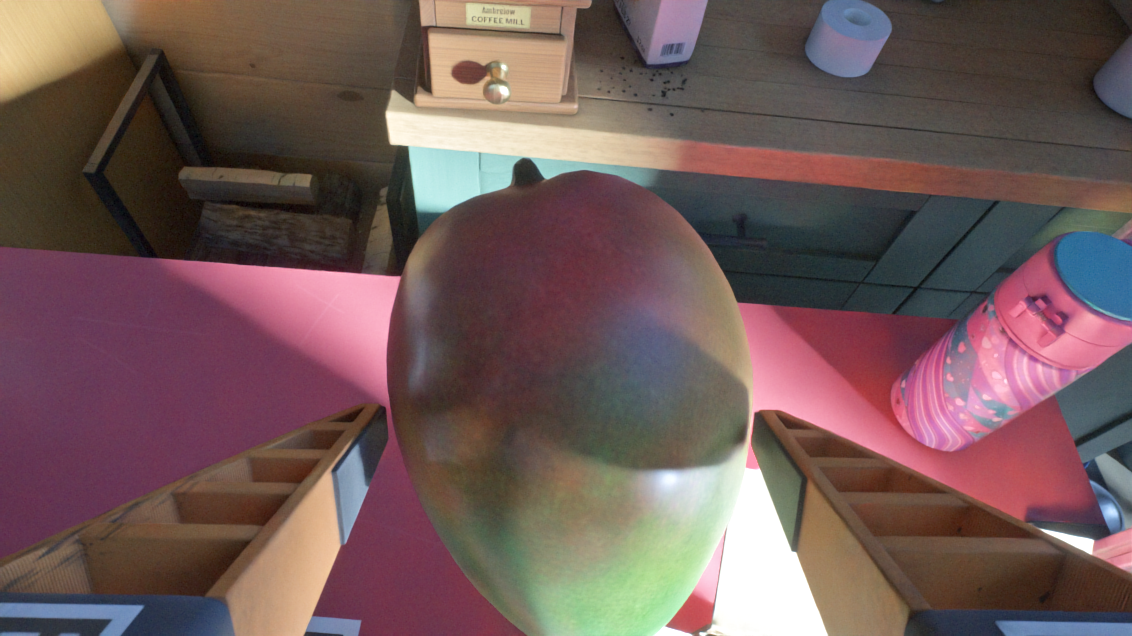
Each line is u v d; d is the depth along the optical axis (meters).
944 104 0.614
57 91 0.901
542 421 0.117
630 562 0.133
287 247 1.094
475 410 0.120
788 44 0.640
